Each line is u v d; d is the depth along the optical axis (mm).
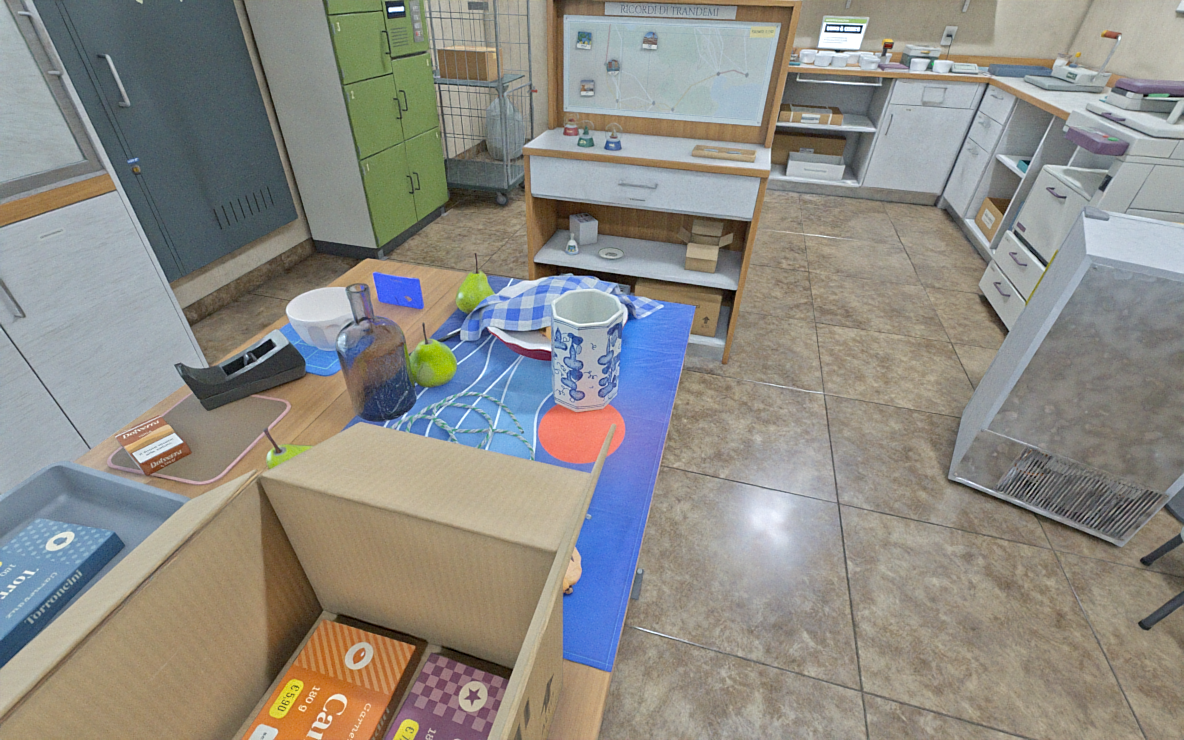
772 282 3126
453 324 1010
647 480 706
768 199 4301
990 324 2784
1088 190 2318
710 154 2037
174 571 374
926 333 2702
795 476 1910
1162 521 1776
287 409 806
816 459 1979
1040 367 1572
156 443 712
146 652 364
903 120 3926
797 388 2321
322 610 550
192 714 411
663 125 2289
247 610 447
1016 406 1658
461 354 932
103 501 656
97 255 1721
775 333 2677
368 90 2860
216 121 2470
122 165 2125
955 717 1294
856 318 2810
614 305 789
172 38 2220
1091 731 1273
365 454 484
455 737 440
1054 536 1721
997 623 1484
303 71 2699
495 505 428
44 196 1561
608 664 517
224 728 447
